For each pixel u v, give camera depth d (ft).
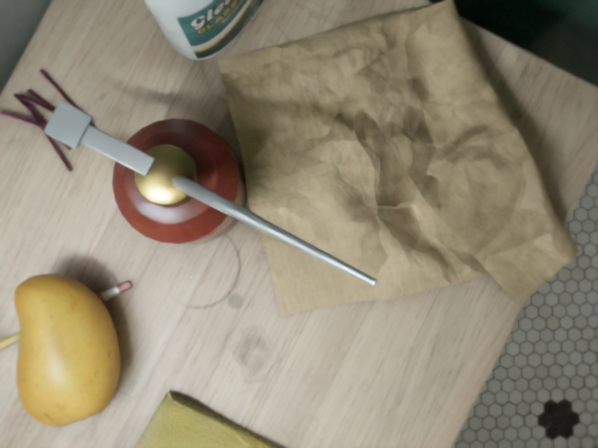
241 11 1.551
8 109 1.688
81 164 1.683
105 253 1.676
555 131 1.691
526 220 1.615
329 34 1.677
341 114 1.640
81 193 1.681
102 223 1.678
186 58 1.694
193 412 1.612
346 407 1.665
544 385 4.602
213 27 1.490
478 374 1.669
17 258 1.675
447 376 1.668
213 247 1.677
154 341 1.669
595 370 4.607
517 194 1.601
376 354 1.670
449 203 1.624
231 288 1.674
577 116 1.693
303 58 1.665
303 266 1.668
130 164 1.289
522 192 1.598
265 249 1.665
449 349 1.671
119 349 1.668
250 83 1.661
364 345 1.670
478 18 2.308
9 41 1.665
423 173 1.648
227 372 1.667
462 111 1.633
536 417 4.595
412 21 1.694
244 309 1.672
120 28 1.696
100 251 1.676
